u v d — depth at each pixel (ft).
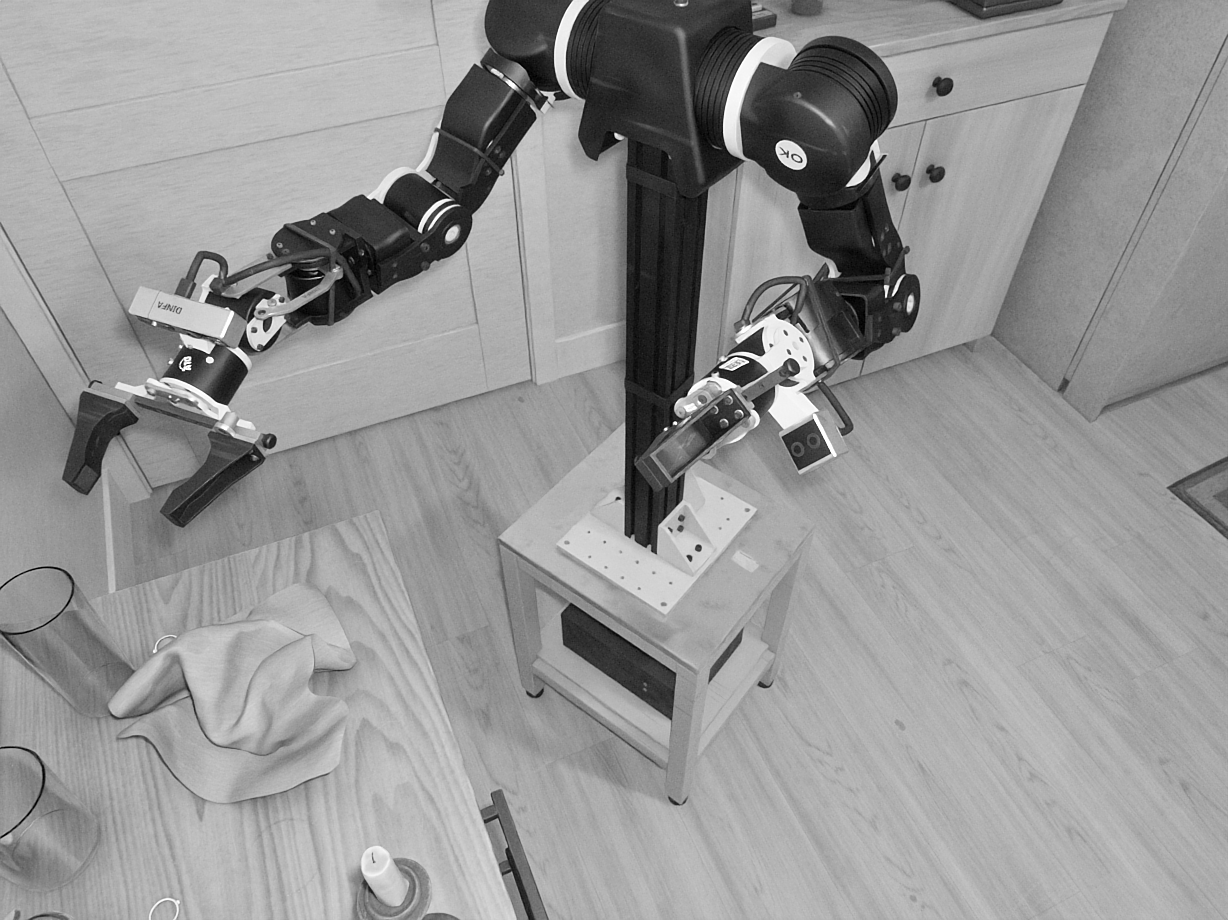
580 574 4.250
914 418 7.167
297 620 2.456
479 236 6.302
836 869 4.812
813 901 4.702
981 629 5.830
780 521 4.465
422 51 5.278
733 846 4.898
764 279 5.968
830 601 5.984
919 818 4.996
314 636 2.251
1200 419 7.149
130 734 2.061
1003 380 7.471
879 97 2.408
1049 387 7.411
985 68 5.487
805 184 2.529
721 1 2.531
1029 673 5.610
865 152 2.428
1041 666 5.643
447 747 2.256
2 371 4.952
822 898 4.712
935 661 5.672
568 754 5.263
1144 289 6.295
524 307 6.944
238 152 5.276
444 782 2.194
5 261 5.076
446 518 6.483
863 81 2.376
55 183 4.954
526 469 6.806
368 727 2.293
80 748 2.254
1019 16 5.267
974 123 5.767
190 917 1.983
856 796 5.084
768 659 5.184
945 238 6.428
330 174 5.595
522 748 5.289
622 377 7.511
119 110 4.837
